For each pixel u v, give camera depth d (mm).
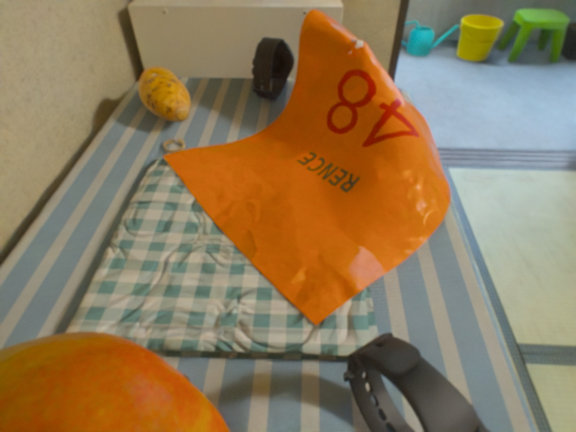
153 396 139
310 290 281
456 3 2618
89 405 127
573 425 968
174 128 461
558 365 1078
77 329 259
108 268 297
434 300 287
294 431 225
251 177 377
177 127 462
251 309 272
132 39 602
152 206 345
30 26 382
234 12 536
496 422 227
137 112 489
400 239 315
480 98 2163
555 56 2441
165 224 332
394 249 309
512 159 1750
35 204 397
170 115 436
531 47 2663
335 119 397
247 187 366
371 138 364
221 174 377
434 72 2404
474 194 1590
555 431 959
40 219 353
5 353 153
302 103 437
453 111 2066
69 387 131
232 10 534
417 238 318
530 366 1076
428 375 176
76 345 151
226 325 263
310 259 303
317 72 417
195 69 594
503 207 1533
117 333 258
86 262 317
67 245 330
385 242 312
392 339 197
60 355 143
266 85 468
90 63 488
